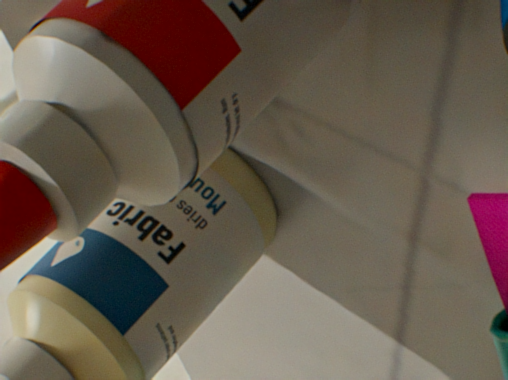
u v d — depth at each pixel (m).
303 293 0.337
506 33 0.221
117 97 0.210
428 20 0.243
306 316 0.344
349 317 0.332
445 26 0.242
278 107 0.289
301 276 0.332
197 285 0.300
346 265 0.316
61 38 0.212
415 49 0.251
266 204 0.311
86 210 0.214
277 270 0.337
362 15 0.253
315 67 0.272
